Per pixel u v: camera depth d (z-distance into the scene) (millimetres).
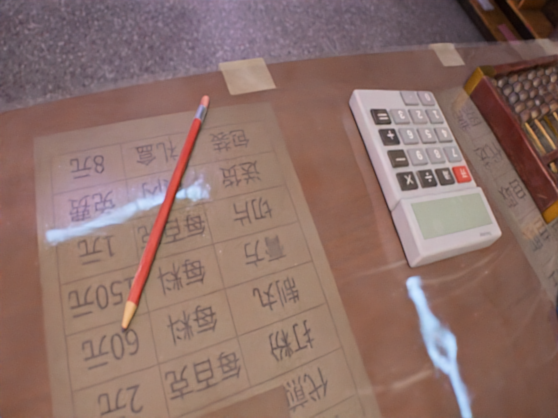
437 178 347
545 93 485
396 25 2367
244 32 1911
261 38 1926
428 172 343
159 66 1660
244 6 2008
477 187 355
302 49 1977
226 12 1945
